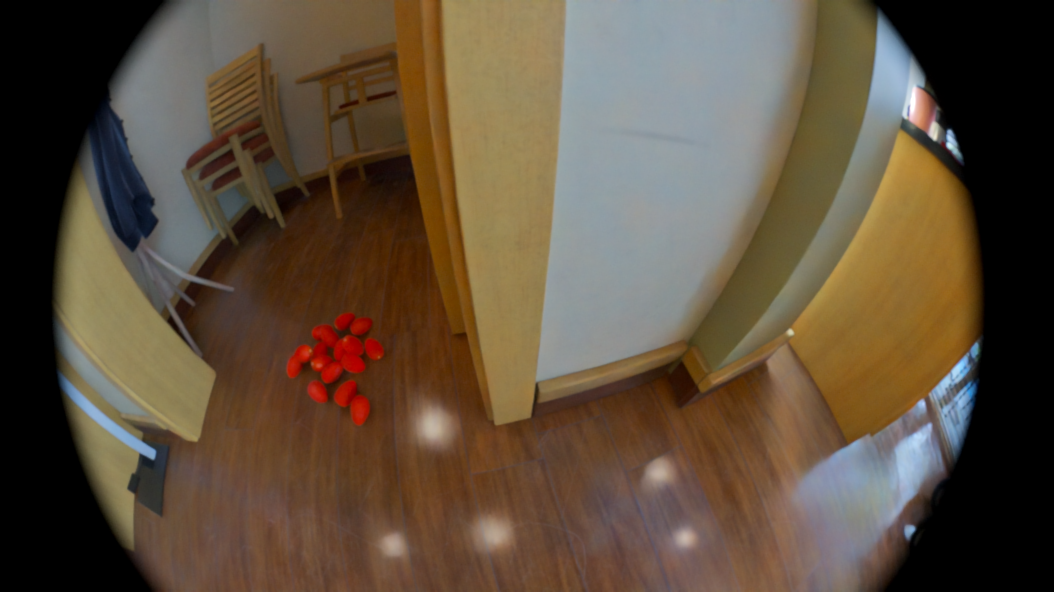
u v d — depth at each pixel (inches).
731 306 17.02
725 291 17.43
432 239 20.41
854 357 16.40
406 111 13.26
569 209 9.95
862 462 12.59
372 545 14.50
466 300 11.96
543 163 7.78
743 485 16.70
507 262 10.27
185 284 29.70
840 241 11.22
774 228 12.10
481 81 5.61
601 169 8.97
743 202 11.63
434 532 16.06
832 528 9.33
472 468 20.03
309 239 44.31
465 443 21.52
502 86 5.83
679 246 12.94
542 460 20.59
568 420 23.04
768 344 20.83
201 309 31.07
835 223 9.08
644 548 14.70
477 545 15.59
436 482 19.00
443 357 27.48
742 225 13.00
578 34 5.37
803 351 24.87
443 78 5.41
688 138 8.47
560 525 16.76
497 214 8.72
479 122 6.44
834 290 19.35
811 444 17.33
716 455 19.34
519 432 22.32
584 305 14.40
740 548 12.54
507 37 4.84
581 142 8.08
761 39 4.85
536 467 20.18
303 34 31.51
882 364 12.00
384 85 50.29
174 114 16.98
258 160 38.06
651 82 6.70
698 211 11.44
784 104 7.18
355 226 46.30
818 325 22.26
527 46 5.10
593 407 23.82
